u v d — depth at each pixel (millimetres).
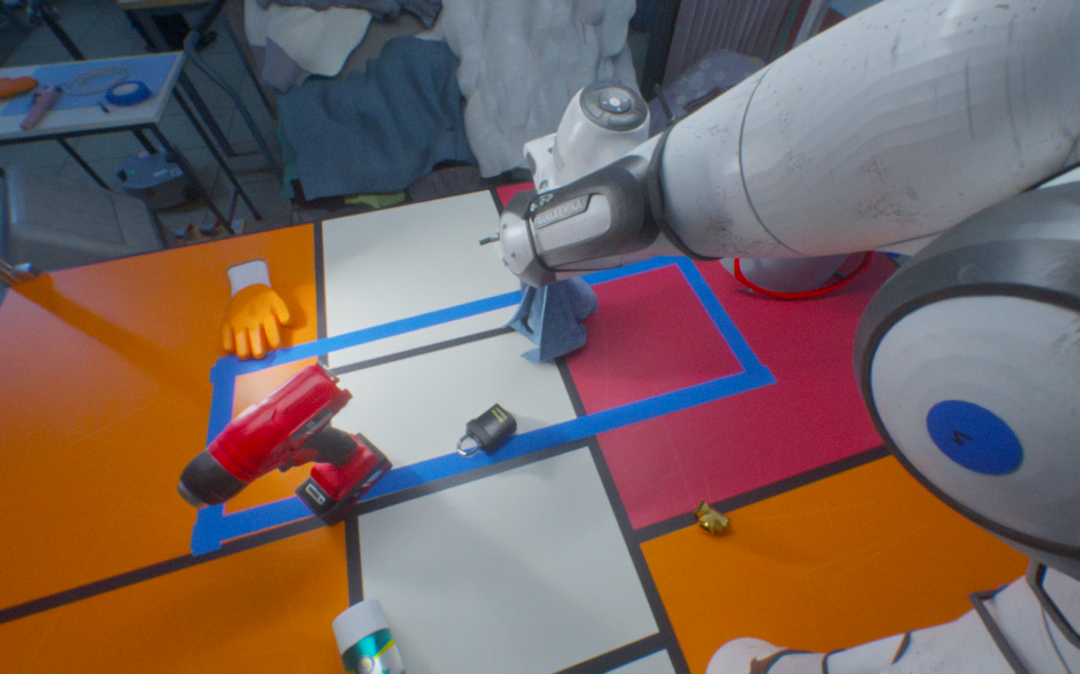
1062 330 97
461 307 931
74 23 3702
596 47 1543
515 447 758
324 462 621
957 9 147
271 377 833
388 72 1477
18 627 608
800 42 1086
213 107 2964
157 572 647
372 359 857
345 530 681
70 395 809
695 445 762
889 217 186
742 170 230
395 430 775
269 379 831
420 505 703
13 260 1064
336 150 1587
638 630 611
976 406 111
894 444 147
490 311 926
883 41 166
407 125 1558
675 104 2206
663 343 883
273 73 1410
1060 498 104
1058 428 99
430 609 623
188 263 999
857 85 172
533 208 386
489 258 1013
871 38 171
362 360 856
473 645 600
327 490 657
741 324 911
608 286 967
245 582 641
